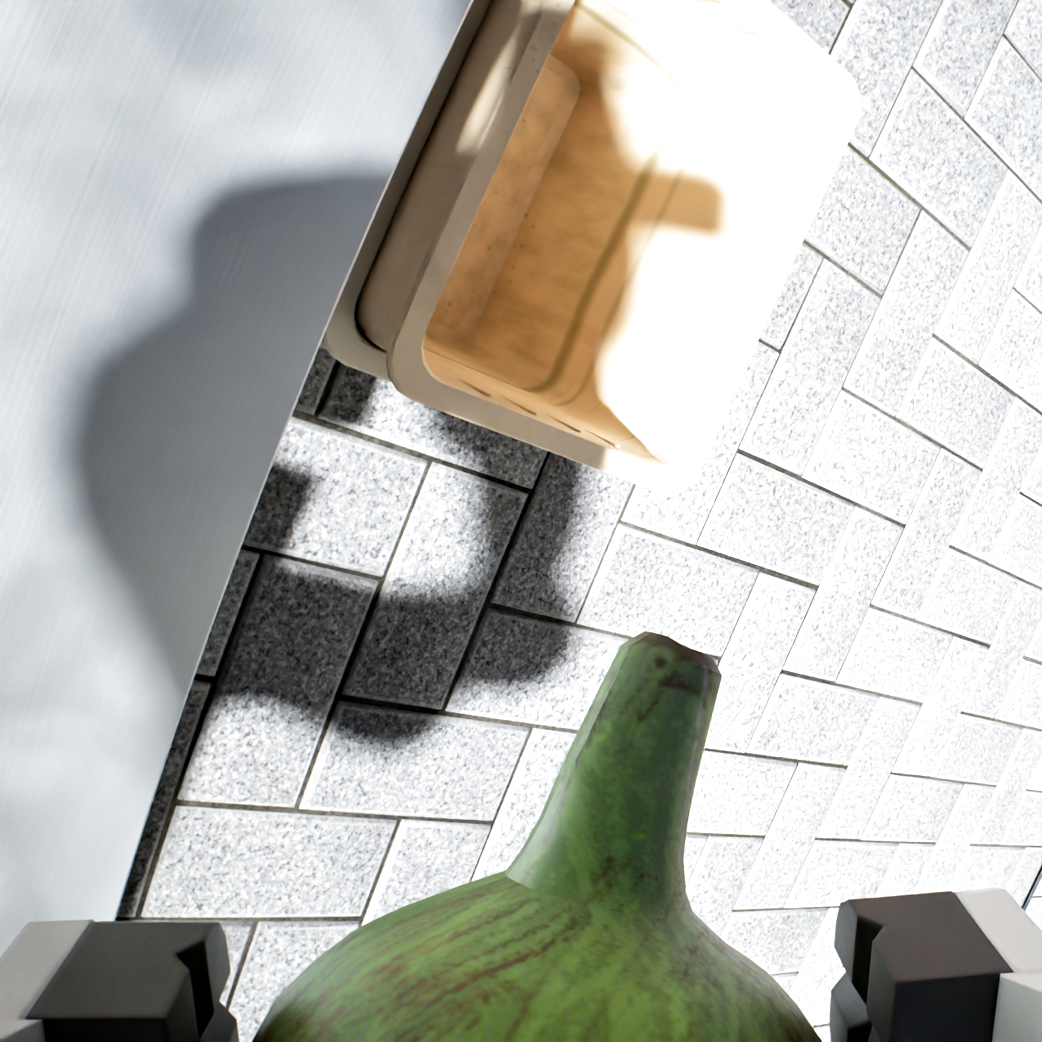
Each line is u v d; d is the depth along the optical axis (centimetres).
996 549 166.7
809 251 117.5
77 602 30.1
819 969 175.4
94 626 30.7
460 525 99.7
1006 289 144.6
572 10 64.6
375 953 8.5
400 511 94.7
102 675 31.4
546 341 73.7
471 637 105.7
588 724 9.7
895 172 122.2
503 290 76.7
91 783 32.2
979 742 184.9
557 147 76.1
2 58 23.9
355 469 90.2
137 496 30.4
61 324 27.2
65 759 31.4
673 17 60.7
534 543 106.4
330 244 31.8
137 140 26.9
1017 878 217.3
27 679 29.8
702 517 121.1
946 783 182.5
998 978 8.9
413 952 8.4
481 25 54.0
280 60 28.7
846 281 123.3
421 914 9.0
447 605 101.8
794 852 158.1
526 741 115.5
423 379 52.0
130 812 33.5
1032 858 218.9
